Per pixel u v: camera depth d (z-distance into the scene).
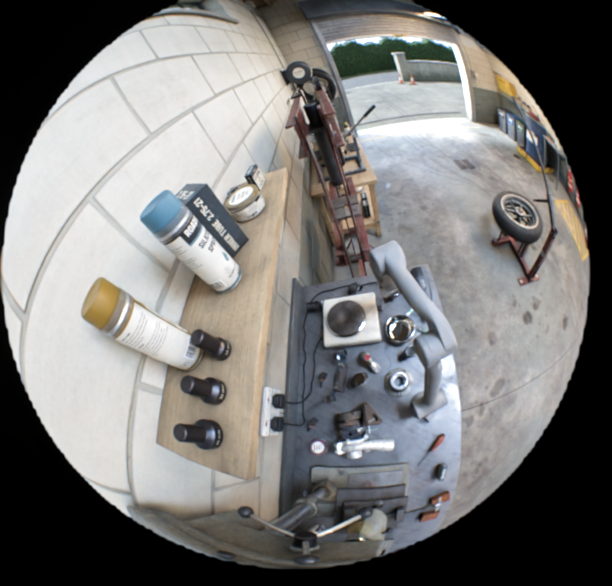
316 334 0.944
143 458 0.216
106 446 0.164
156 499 0.177
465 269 1.657
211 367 0.308
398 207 2.381
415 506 0.365
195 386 0.234
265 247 0.418
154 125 0.370
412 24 1.501
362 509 0.197
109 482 0.113
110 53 0.136
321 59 2.650
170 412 0.283
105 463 0.139
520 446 0.512
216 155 0.612
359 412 0.637
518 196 1.304
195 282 0.444
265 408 0.552
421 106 4.010
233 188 0.616
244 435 0.230
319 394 0.788
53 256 0.172
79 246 0.220
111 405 0.212
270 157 1.082
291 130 1.724
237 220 0.506
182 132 0.465
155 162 0.381
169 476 0.241
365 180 1.728
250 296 0.361
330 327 0.861
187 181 0.479
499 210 1.345
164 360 0.276
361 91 6.300
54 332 0.157
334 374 0.814
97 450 0.142
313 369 0.852
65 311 0.184
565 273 0.970
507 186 1.870
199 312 0.387
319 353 0.889
